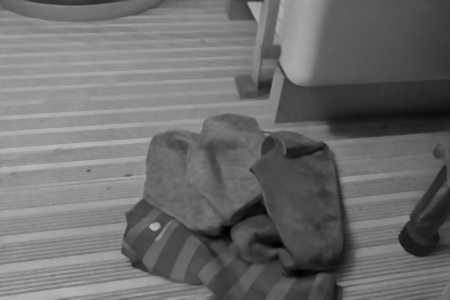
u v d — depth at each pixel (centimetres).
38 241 53.6
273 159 62.4
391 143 73.7
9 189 59.7
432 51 62.7
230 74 87.3
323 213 55.5
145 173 64.0
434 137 75.7
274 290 47.9
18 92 77.6
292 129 74.5
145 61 88.9
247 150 68.9
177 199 58.2
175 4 112.7
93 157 65.8
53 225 55.7
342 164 68.5
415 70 65.0
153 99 79.0
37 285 49.1
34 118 72.2
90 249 53.3
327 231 53.0
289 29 61.1
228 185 59.1
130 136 70.5
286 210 54.2
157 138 66.4
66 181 61.8
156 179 61.1
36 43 91.7
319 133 74.3
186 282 49.8
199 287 50.3
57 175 62.4
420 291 51.8
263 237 52.1
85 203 58.7
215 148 65.7
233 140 68.5
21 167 63.1
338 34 57.3
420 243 53.8
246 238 52.2
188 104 78.5
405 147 72.9
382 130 76.2
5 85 79.0
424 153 72.0
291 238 51.4
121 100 77.9
